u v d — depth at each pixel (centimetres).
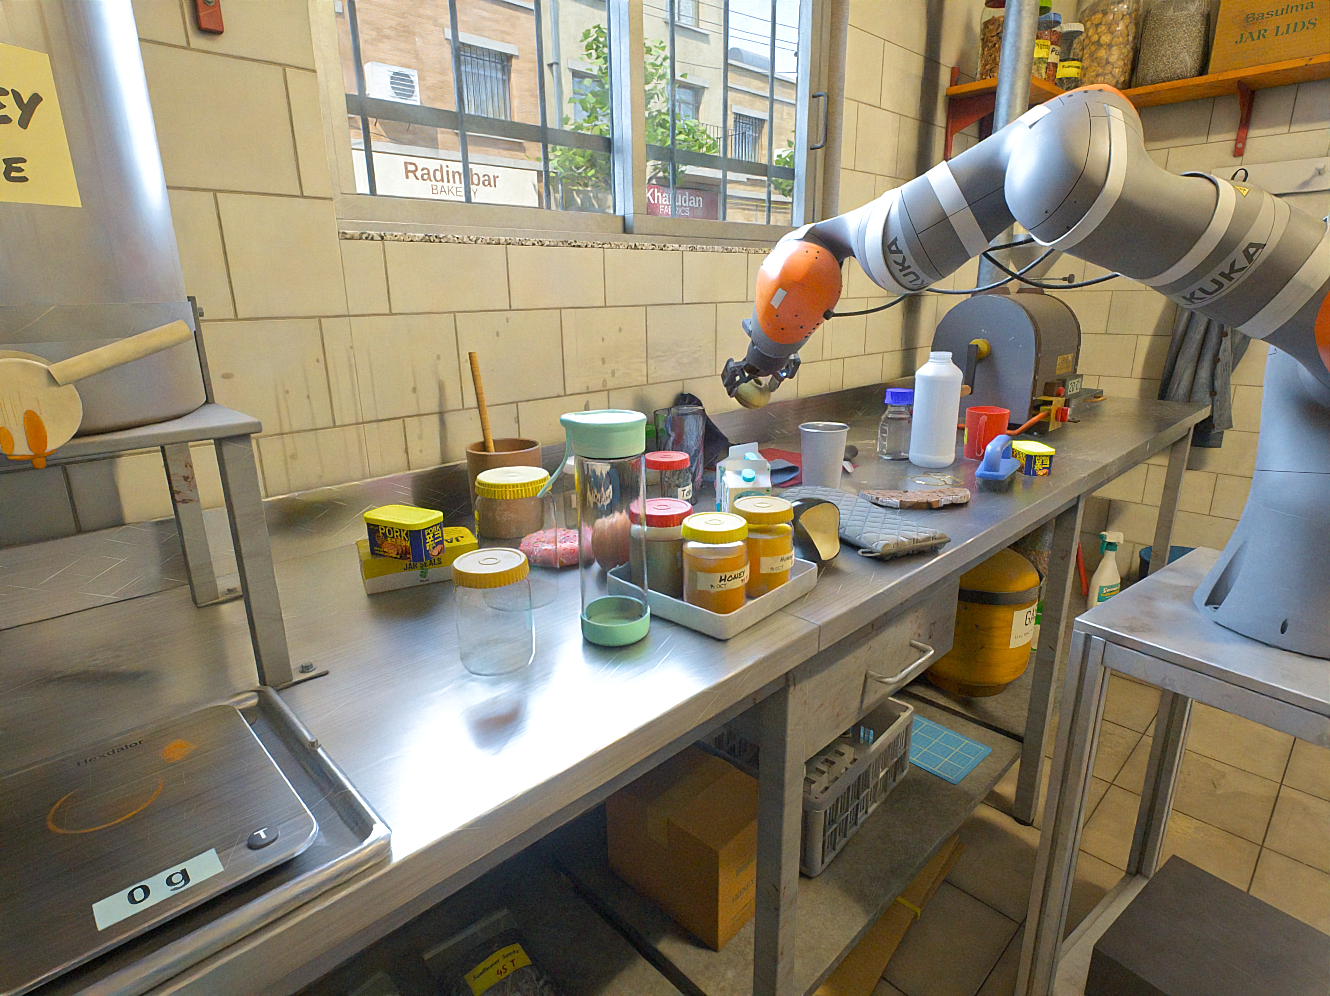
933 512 114.4
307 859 45.5
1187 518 251.9
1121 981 107.3
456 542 90.7
